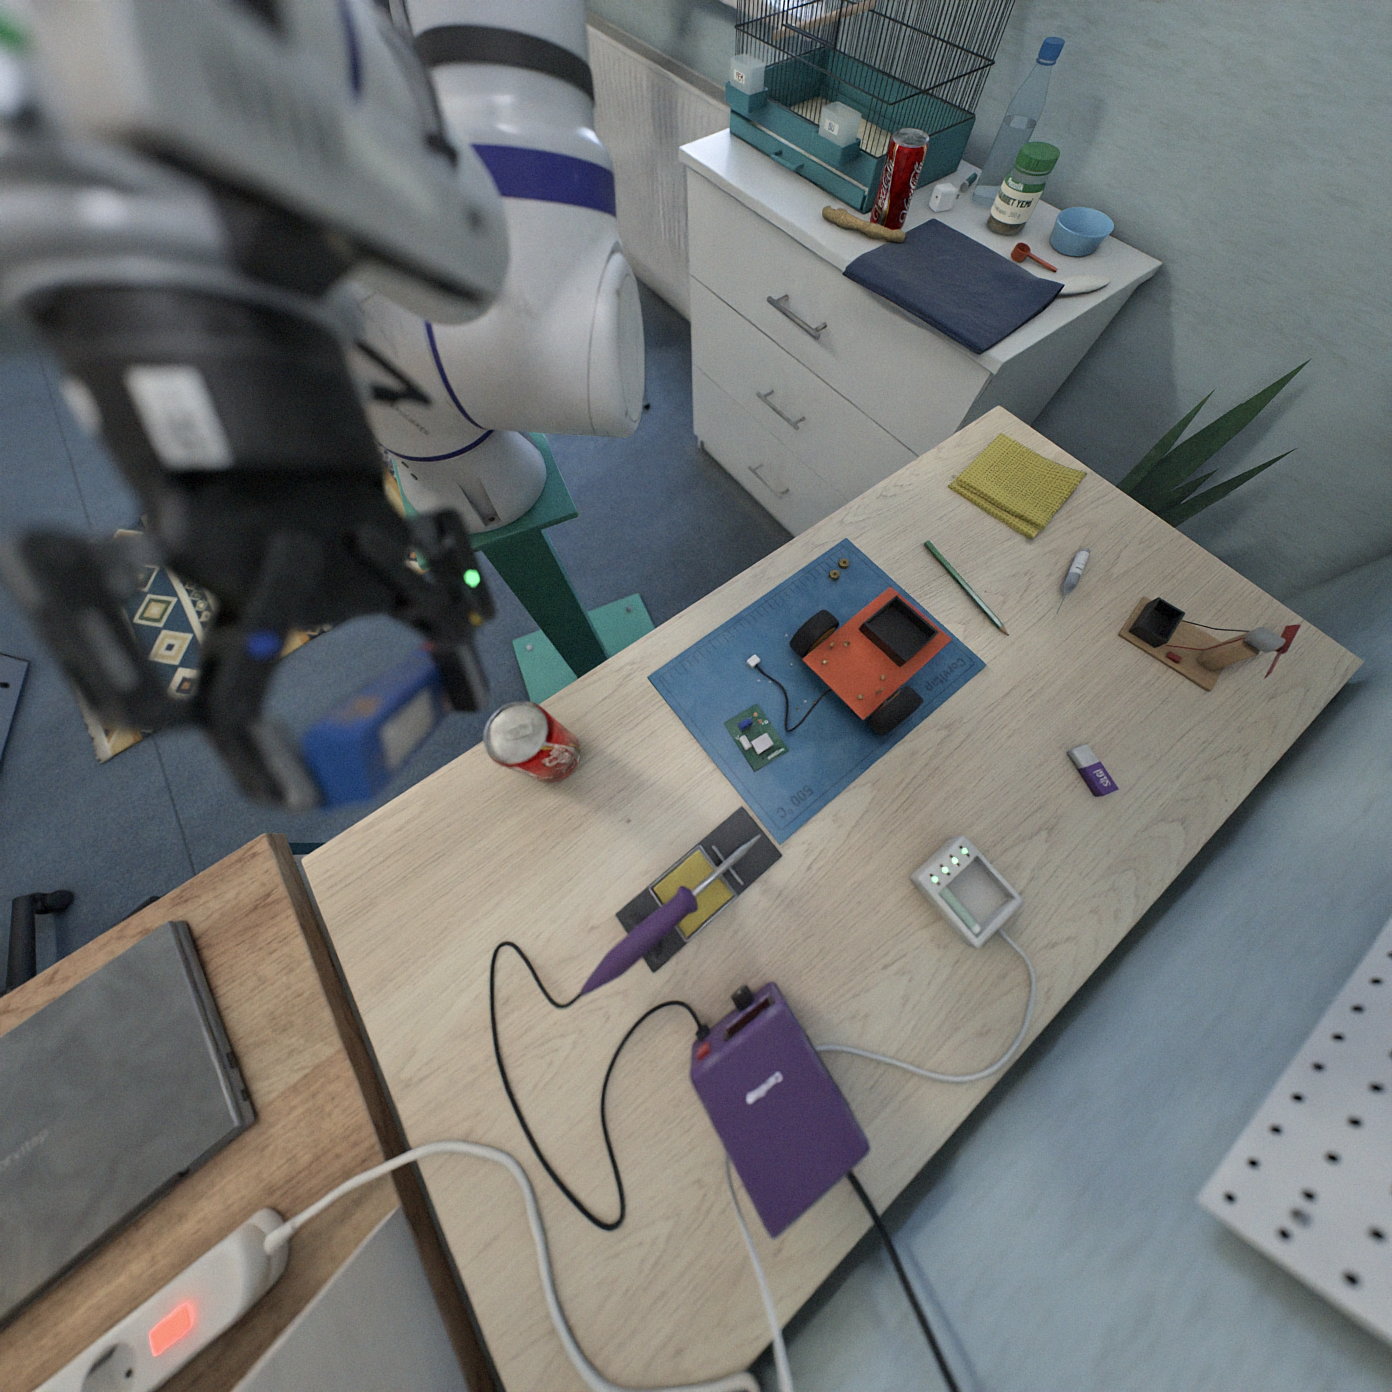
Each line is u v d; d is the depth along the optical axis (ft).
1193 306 2.726
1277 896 1.339
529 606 2.887
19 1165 1.284
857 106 3.296
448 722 4.381
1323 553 2.872
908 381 2.885
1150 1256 0.888
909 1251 1.198
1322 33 1.990
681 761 1.731
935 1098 1.351
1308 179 2.206
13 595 0.394
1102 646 1.898
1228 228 2.470
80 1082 1.353
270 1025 1.457
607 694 1.835
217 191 0.313
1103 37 2.445
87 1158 1.288
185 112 0.266
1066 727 1.770
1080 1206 1.031
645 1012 1.436
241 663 0.481
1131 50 2.398
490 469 1.866
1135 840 1.615
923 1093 1.356
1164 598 1.982
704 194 3.338
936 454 2.304
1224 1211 0.818
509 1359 1.163
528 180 1.113
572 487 5.467
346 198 0.347
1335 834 1.381
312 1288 1.236
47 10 0.248
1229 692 1.819
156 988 1.440
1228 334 2.679
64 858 3.948
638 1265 1.224
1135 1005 1.352
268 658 0.498
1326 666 1.857
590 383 1.380
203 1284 1.148
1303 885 1.314
